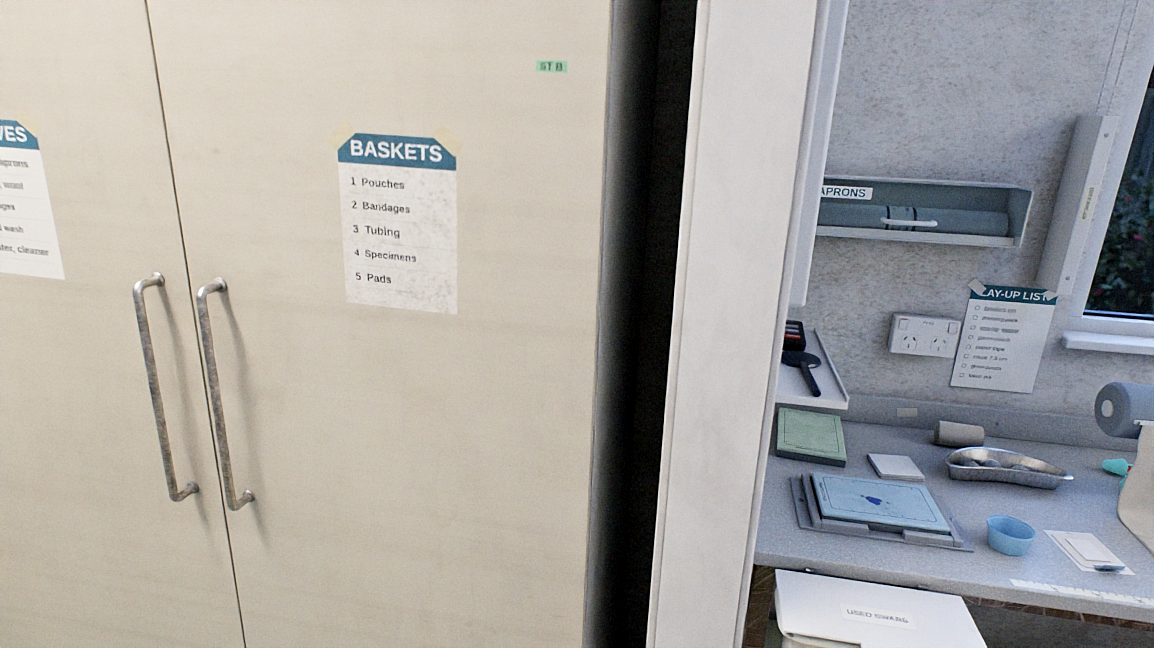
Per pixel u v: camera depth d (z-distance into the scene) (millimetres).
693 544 829
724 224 704
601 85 705
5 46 825
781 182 681
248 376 906
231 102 791
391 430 888
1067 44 1116
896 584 925
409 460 897
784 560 947
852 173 1239
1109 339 1239
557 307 790
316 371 882
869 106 1200
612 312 920
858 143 1222
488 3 702
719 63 658
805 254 839
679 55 1235
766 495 1089
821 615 857
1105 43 1105
